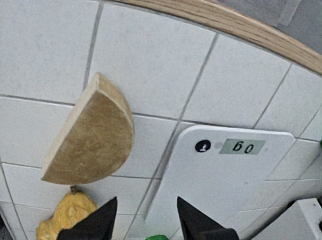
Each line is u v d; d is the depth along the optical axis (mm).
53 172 220
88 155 212
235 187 324
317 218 401
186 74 209
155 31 177
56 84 190
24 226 339
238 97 238
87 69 188
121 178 289
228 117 254
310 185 442
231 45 197
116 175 284
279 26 1107
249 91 235
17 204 295
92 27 165
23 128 211
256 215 469
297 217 418
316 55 218
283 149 287
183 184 290
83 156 211
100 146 207
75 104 205
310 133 310
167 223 359
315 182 439
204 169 278
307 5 906
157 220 346
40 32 157
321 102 270
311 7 883
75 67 184
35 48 164
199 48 194
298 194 455
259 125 273
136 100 217
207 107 239
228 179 305
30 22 149
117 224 371
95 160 218
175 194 303
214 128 237
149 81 207
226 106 243
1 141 215
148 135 249
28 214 315
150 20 170
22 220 325
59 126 219
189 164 265
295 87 244
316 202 443
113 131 199
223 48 198
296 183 412
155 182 307
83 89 200
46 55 170
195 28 181
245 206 420
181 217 173
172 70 204
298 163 359
